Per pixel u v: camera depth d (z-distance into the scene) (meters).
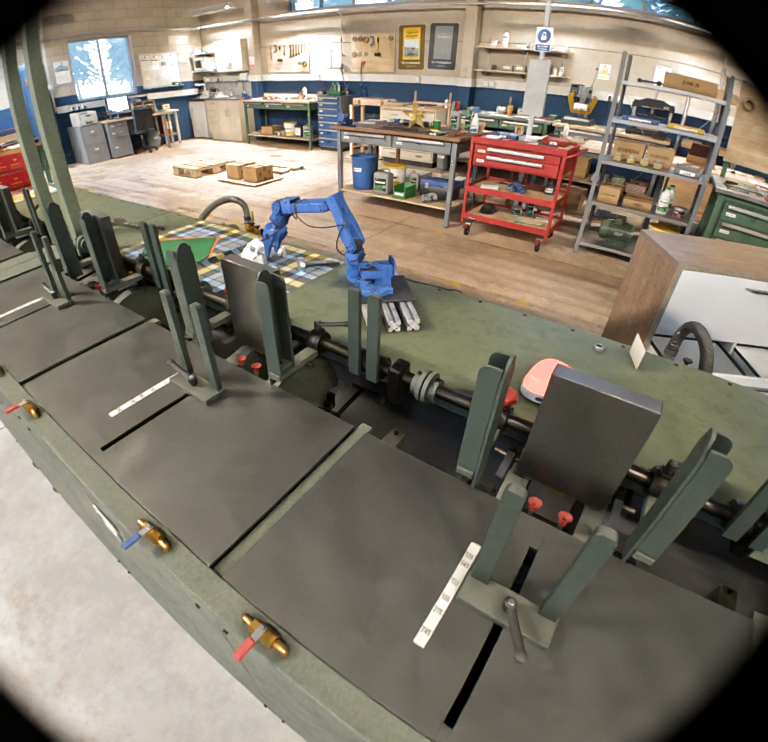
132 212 1.807
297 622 0.486
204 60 8.633
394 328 1.004
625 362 0.918
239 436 0.730
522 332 1.013
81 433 0.727
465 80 6.177
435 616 0.492
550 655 0.451
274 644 0.453
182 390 0.824
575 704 0.406
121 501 0.616
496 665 0.445
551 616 0.467
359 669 0.444
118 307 1.101
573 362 0.916
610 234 3.716
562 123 5.299
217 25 8.103
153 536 0.553
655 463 0.682
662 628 0.465
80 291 1.181
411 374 0.782
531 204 3.964
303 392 1.006
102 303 1.120
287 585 0.523
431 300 1.140
